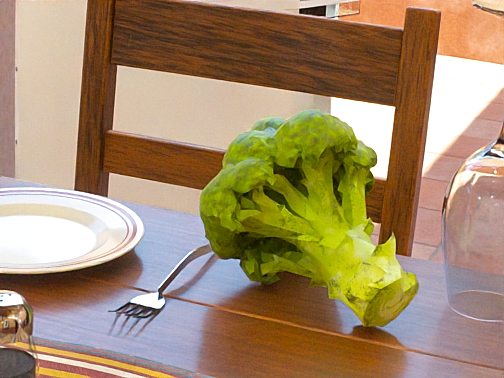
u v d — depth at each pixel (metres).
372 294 0.784
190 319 0.830
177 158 1.375
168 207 1.979
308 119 0.828
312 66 1.287
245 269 0.875
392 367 0.770
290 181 0.864
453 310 0.860
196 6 1.331
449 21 5.330
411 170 1.254
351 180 0.854
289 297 0.873
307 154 0.819
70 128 1.848
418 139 1.245
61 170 1.864
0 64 1.850
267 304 0.859
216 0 1.899
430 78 1.236
